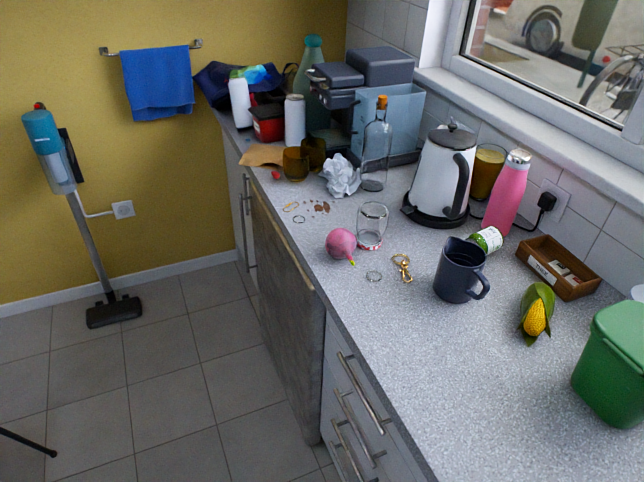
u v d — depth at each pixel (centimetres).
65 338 189.6
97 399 167.6
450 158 101.0
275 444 157.0
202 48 164.8
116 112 165.8
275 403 169.9
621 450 66.9
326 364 118.7
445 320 87.1
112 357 183.1
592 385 70.6
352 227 110.1
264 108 142.8
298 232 107.7
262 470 149.6
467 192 108.7
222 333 195.6
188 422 162.1
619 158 97.0
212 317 202.6
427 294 92.6
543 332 85.4
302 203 117.7
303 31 176.5
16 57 141.9
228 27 164.0
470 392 74.4
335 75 120.8
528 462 65.2
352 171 124.3
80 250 194.4
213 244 223.2
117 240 199.1
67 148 156.8
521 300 89.1
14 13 134.7
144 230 201.9
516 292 94.0
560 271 97.7
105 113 164.4
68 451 151.3
